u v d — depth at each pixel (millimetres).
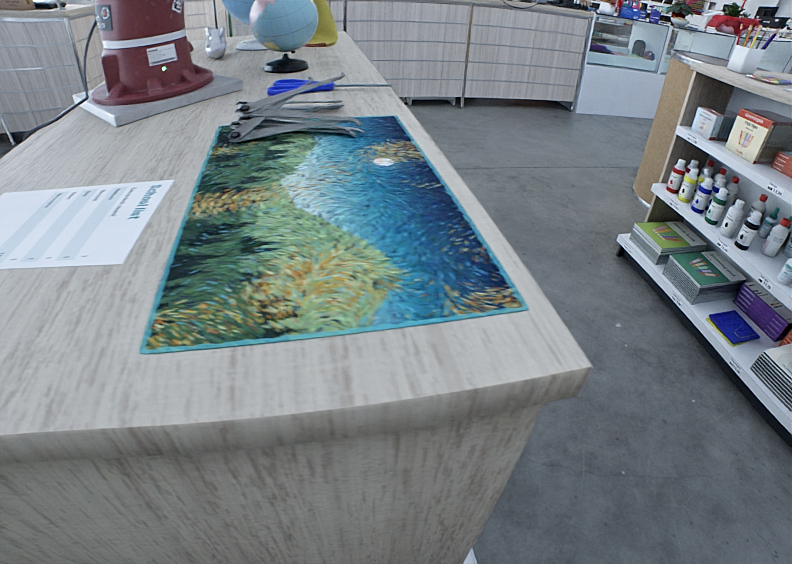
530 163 2903
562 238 2178
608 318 1720
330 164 472
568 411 1363
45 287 297
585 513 1085
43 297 288
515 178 2698
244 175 446
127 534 312
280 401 236
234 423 224
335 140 527
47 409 215
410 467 313
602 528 1047
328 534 367
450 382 251
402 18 3219
